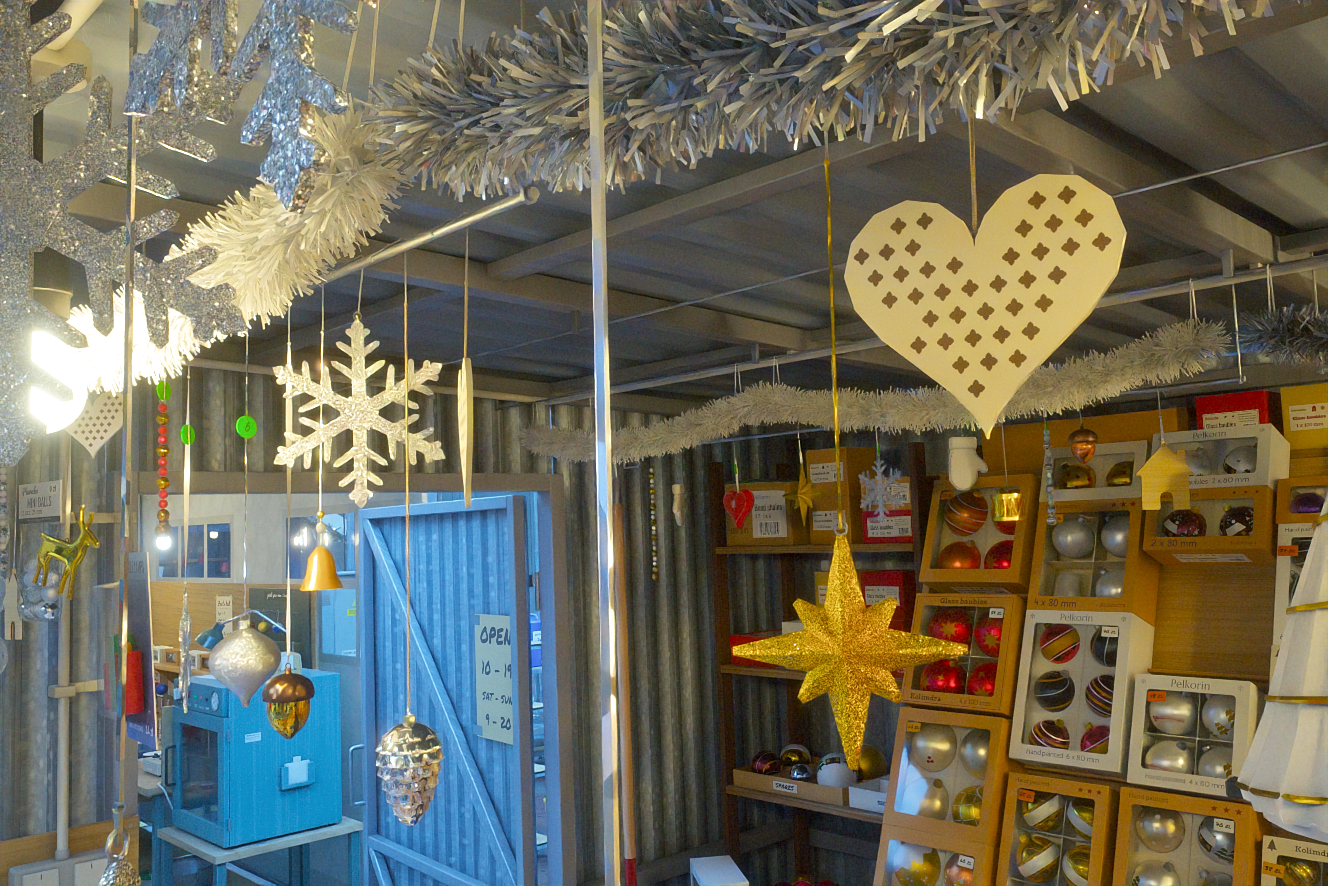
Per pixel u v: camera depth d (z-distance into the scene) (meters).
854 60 0.322
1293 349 1.304
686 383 2.700
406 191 1.254
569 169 0.449
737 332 1.867
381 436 2.309
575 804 2.592
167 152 1.108
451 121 0.495
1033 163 1.050
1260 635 1.898
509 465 2.546
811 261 1.546
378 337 2.032
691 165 0.405
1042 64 0.291
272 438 2.148
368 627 3.222
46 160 1.132
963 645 0.504
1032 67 0.300
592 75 0.130
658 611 2.828
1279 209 1.335
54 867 1.748
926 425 1.651
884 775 2.661
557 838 2.497
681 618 2.882
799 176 1.132
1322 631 0.353
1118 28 0.298
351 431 2.268
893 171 1.200
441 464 2.405
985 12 0.298
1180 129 1.079
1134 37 0.290
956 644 0.504
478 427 2.490
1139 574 2.006
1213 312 1.904
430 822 2.960
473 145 0.484
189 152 0.323
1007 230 0.466
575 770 2.599
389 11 0.830
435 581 2.957
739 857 2.802
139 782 4.648
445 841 2.864
